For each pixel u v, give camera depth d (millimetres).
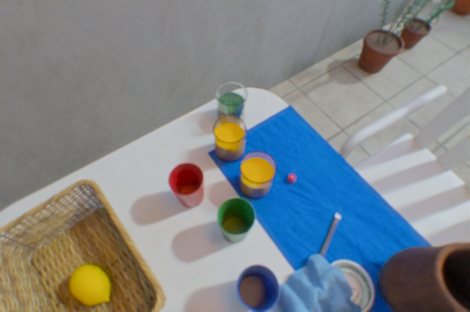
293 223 598
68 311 504
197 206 617
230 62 1338
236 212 581
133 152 686
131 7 861
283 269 551
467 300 446
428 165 1003
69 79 915
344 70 1854
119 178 649
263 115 748
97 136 1179
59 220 554
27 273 520
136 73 1058
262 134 715
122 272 538
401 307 457
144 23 926
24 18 721
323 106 1693
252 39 1308
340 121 1636
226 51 1264
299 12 1366
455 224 893
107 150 1282
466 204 928
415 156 1022
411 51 1957
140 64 1038
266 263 557
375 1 1729
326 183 647
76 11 779
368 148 1542
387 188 955
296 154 686
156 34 984
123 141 1302
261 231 590
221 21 1116
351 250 570
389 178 975
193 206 602
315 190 637
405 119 1648
